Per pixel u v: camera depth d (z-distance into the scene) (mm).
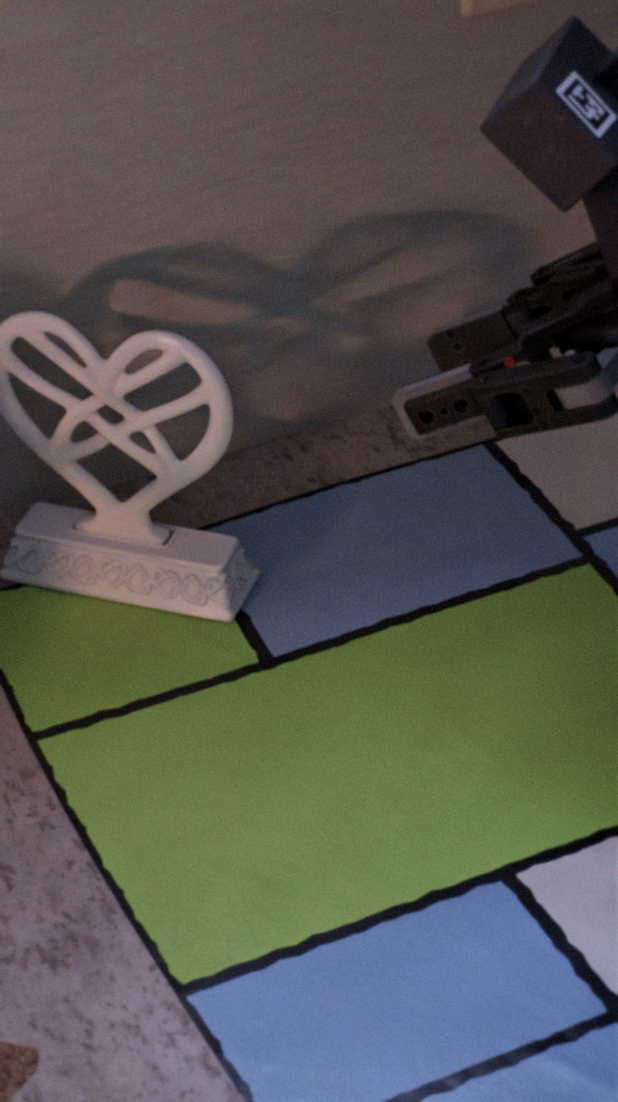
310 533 1213
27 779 1083
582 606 1160
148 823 1057
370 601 1170
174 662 1140
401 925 1004
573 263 1087
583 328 1017
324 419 1287
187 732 1102
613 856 1030
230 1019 968
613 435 1268
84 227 1169
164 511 1234
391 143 1217
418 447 1268
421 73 1203
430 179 1237
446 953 991
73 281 1182
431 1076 942
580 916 1004
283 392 1267
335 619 1160
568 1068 942
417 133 1220
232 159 1184
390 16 1180
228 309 1227
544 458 1255
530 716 1101
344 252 1238
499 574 1182
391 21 1181
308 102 1185
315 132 1195
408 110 1211
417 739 1092
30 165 1141
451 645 1142
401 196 1235
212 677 1131
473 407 1042
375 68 1191
